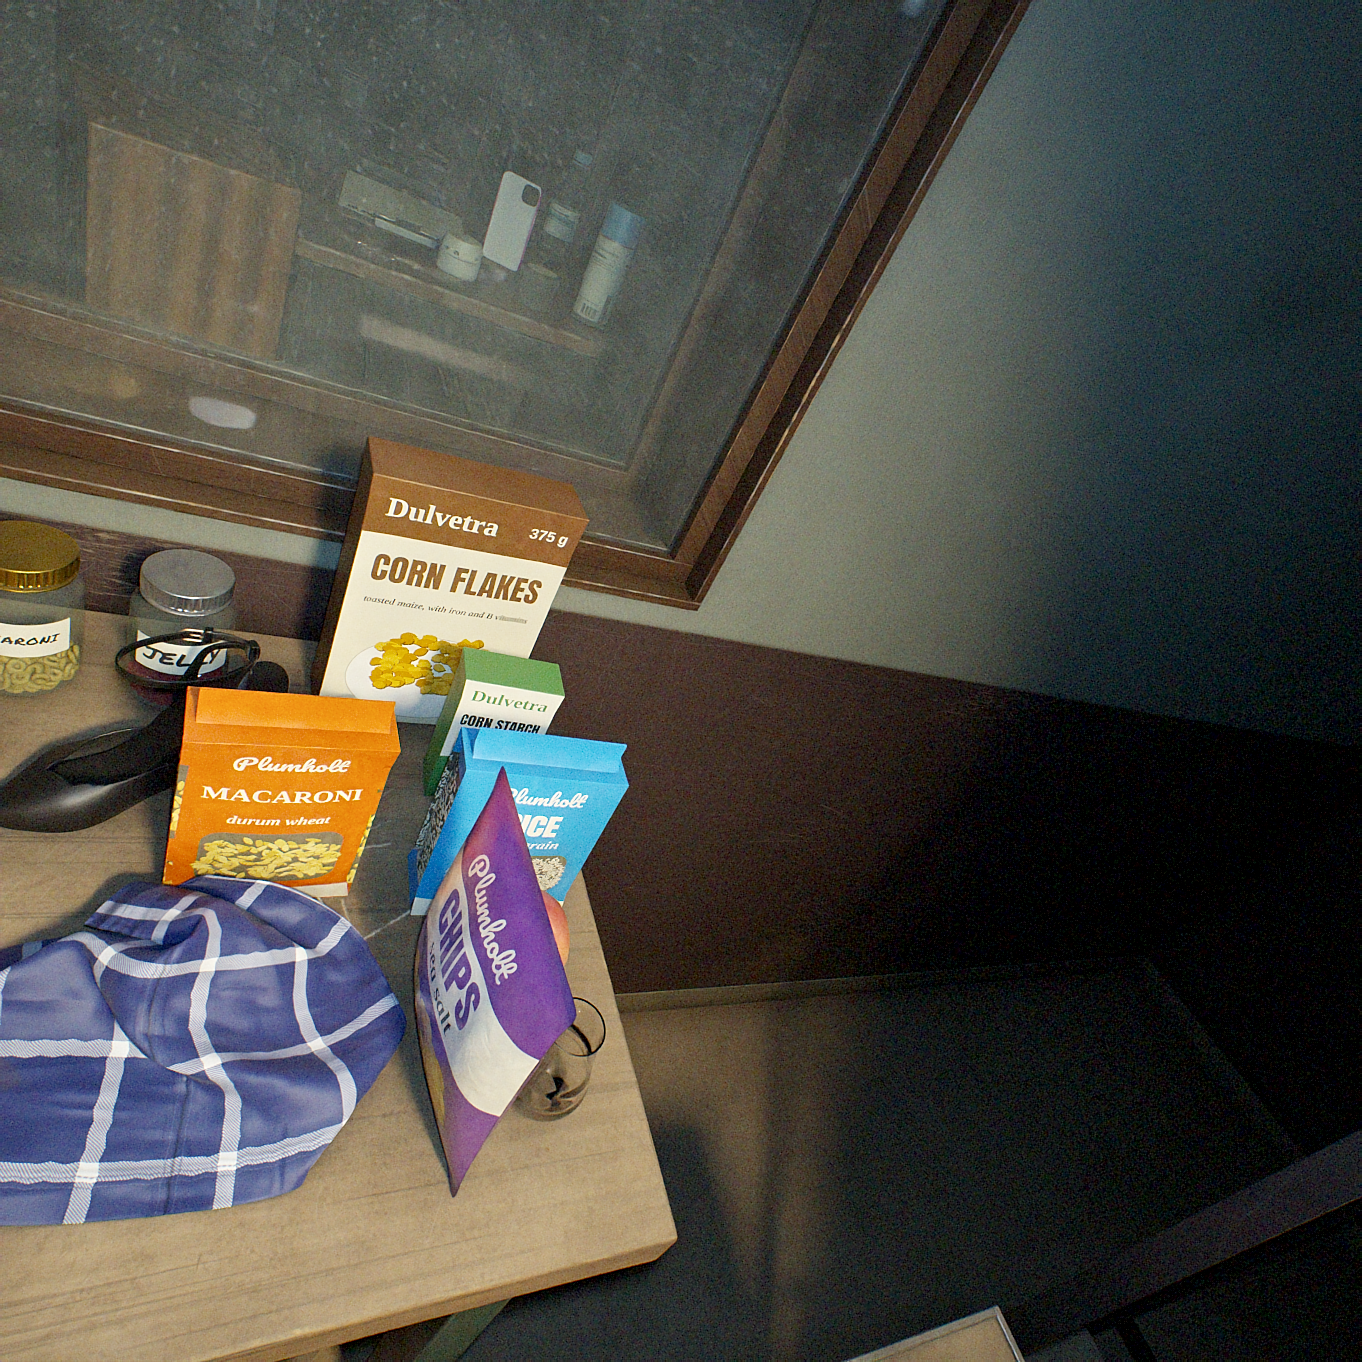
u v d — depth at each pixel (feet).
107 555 2.503
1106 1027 7.637
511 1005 1.447
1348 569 4.673
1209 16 2.447
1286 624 4.872
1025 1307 2.925
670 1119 5.189
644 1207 1.879
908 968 6.653
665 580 3.345
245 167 3.191
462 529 2.326
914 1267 5.121
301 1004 1.890
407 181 8.939
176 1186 1.556
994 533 3.615
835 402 2.929
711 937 5.285
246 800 1.794
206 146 3.181
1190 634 4.633
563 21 7.204
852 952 6.107
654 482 3.757
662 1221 1.872
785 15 4.038
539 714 2.427
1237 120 2.686
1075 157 2.601
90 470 2.371
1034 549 3.763
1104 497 3.674
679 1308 4.406
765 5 4.228
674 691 3.651
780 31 4.059
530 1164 1.847
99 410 2.443
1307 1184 2.284
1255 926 7.590
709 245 3.391
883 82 2.693
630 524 3.617
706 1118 5.296
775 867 4.936
